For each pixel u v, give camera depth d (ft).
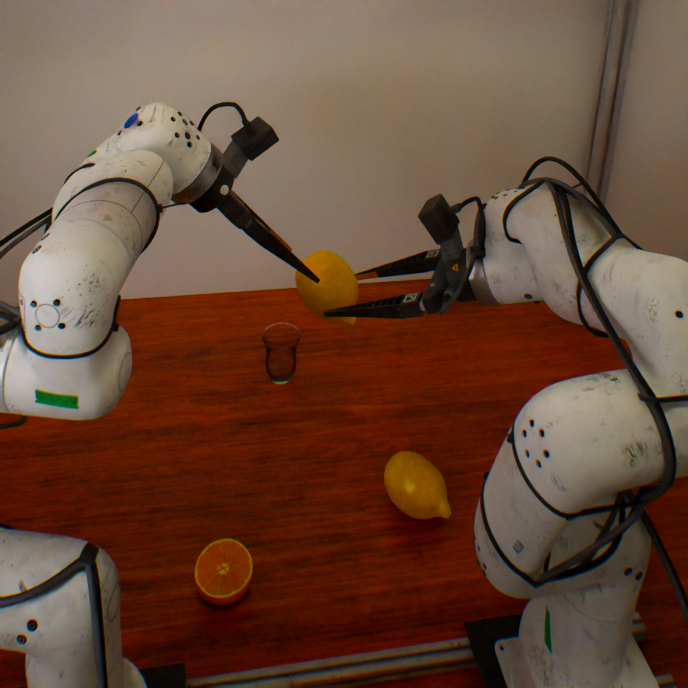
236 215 2.563
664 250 4.130
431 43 4.366
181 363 4.044
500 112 4.582
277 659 2.623
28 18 3.951
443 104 4.502
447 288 2.670
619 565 2.100
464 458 3.492
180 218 4.457
